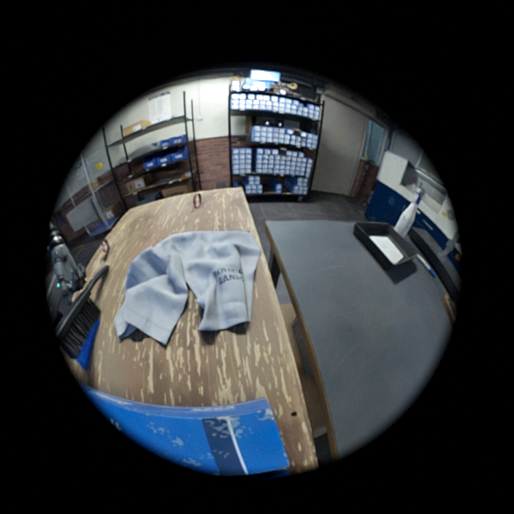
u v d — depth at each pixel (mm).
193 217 461
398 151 1561
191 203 541
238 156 1627
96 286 261
